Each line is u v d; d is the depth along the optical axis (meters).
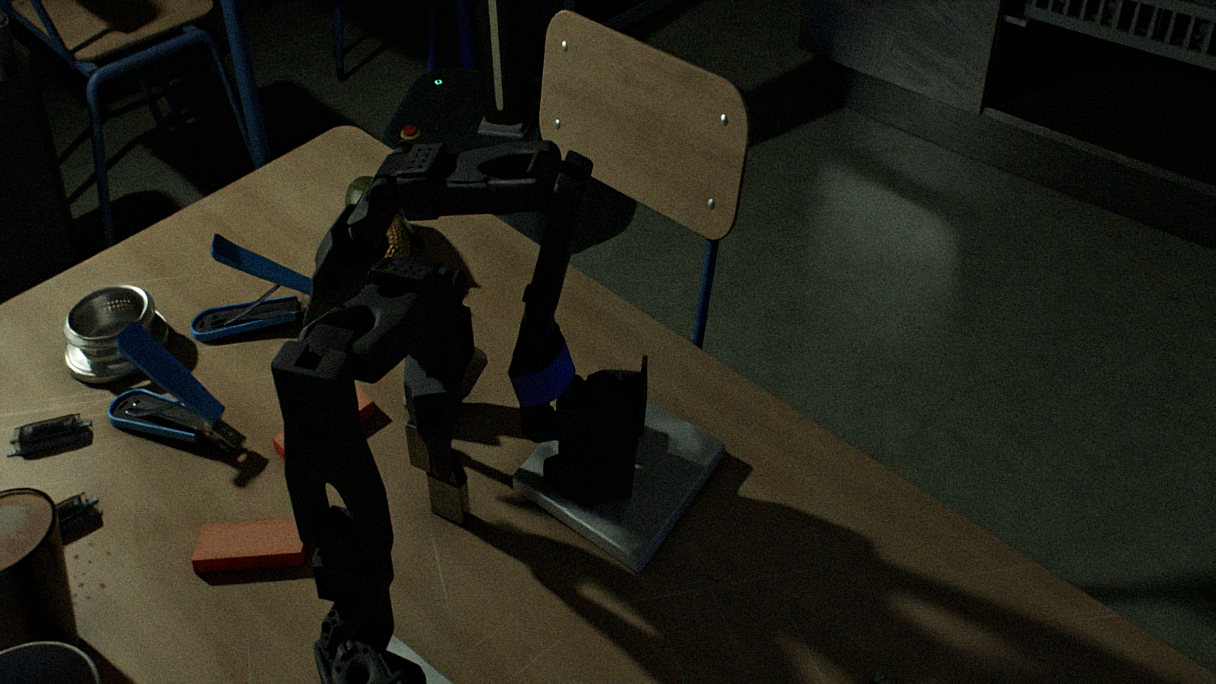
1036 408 2.262
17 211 2.293
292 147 3.065
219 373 1.139
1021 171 2.851
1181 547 2.009
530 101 2.639
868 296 2.534
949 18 2.773
